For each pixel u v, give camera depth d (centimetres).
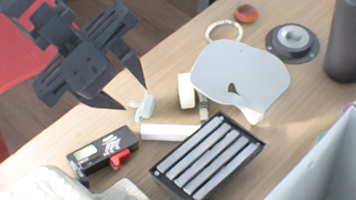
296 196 75.1
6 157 156.6
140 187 102.7
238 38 120.4
